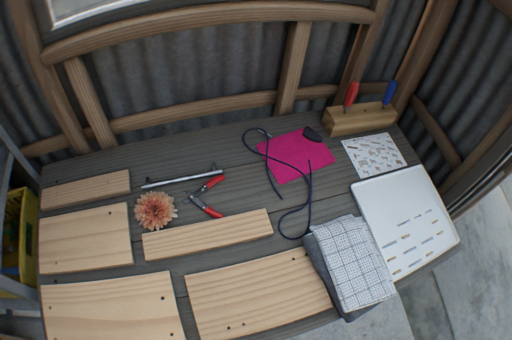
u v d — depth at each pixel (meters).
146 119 0.837
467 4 0.594
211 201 0.734
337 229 0.679
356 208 0.756
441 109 0.906
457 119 0.828
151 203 0.685
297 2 0.608
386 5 0.639
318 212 0.741
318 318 0.583
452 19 0.694
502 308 1.225
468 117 0.778
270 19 0.608
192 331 0.545
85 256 0.589
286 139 0.866
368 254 0.644
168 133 0.954
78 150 0.769
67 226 0.624
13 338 0.746
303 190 0.775
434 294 1.349
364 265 0.627
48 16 0.417
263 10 0.581
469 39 0.655
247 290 0.597
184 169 0.781
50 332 0.450
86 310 0.512
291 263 0.641
